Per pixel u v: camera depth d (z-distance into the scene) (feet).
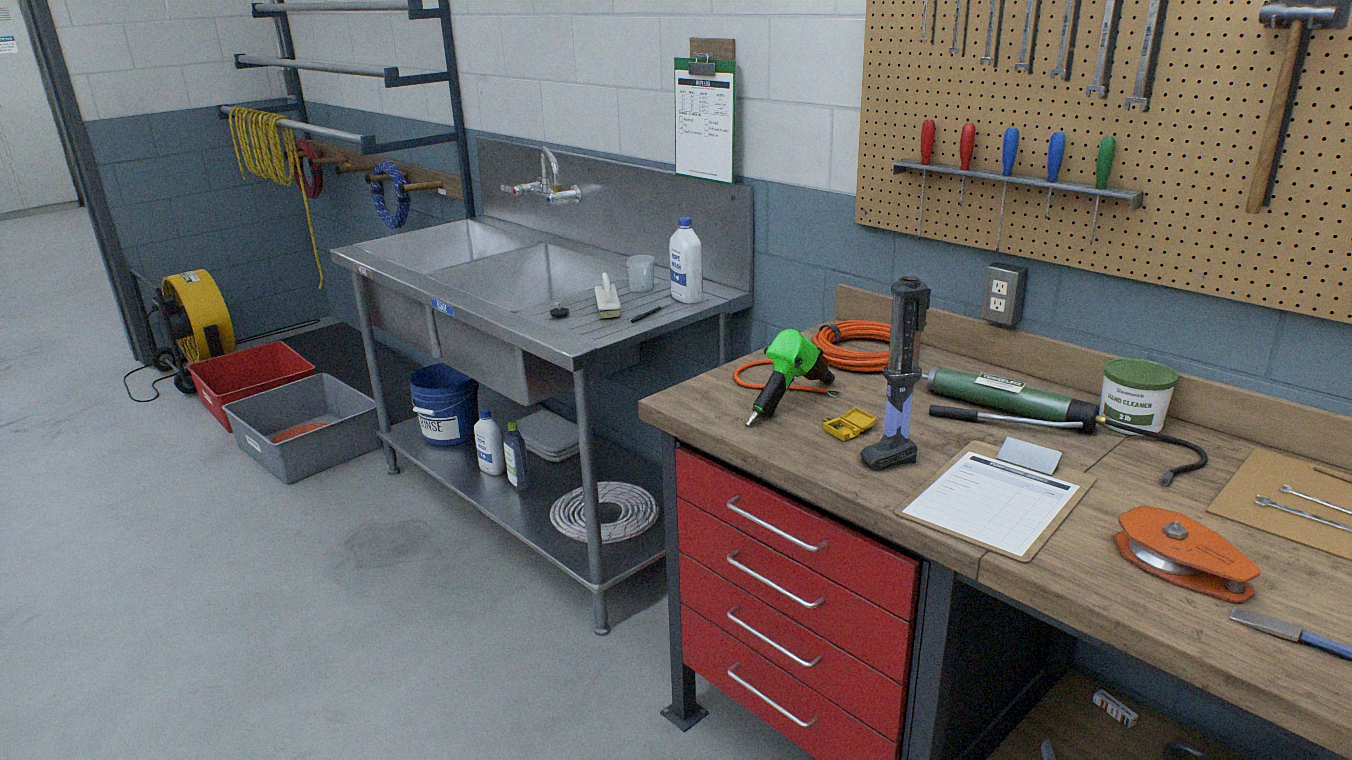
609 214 9.409
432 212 12.514
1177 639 3.844
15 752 7.297
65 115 13.366
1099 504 4.823
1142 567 4.299
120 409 13.347
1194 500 4.823
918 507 4.839
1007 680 6.360
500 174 10.754
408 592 9.078
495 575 9.289
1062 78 5.425
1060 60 5.407
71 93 13.077
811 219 7.497
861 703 5.547
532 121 10.047
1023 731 6.244
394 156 12.853
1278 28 4.642
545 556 8.634
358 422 11.562
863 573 5.178
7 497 11.085
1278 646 3.779
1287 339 5.138
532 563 9.459
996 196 6.111
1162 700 6.446
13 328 16.846
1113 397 5.498
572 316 7.832
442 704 7.647
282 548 9.869
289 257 16.005
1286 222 4.888
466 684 7.856
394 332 10.180
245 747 7.277
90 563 9.726
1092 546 4.479
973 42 5.893
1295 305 4.979
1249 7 4.708
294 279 16.182
